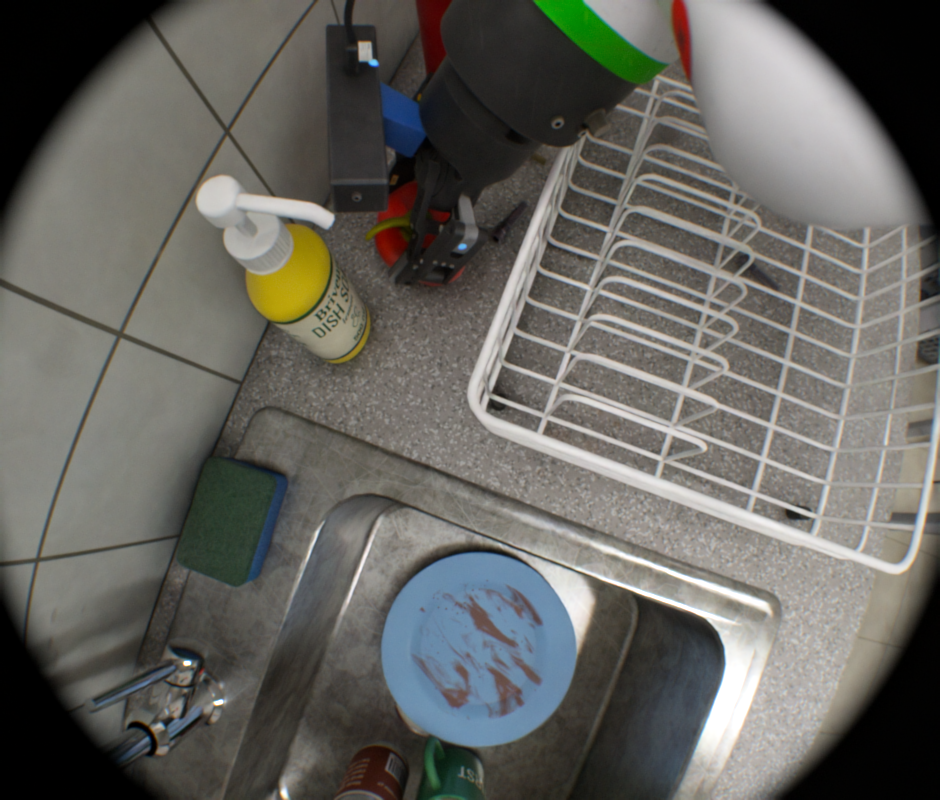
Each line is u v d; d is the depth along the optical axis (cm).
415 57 44.8
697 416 31.5
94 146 18.4
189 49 20.9
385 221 32.8
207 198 19.6
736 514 24.5
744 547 36.0
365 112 22.3
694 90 9.5
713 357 28.7
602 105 20.0
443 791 40.8
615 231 33.8
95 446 25.4
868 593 34.8
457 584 51.1
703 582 35.3
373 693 50.7
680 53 9.9
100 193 19.9
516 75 18.5
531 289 40.1
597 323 37.0
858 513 36.0
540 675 49.2
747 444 37.3
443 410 38.6
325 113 36.0
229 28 22.8
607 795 41.0
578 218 38.5
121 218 21.8
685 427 37.7
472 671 50.4
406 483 37.5
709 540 36.2
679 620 41.2
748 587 35.1
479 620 51.3
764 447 35.3
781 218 40.6
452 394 38.8
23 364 18.9
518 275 27.2
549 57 17.4
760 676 33.8
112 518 28.6
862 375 37.9
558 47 16.9
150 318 26.6
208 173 26.7
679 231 40.6
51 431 21.8
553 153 42.3
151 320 26.7
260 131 29.6
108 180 20.1
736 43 6.8
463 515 36.9
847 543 35.6
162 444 31.7
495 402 36.6
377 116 22.4
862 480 36.4
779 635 34.6
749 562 35.8
